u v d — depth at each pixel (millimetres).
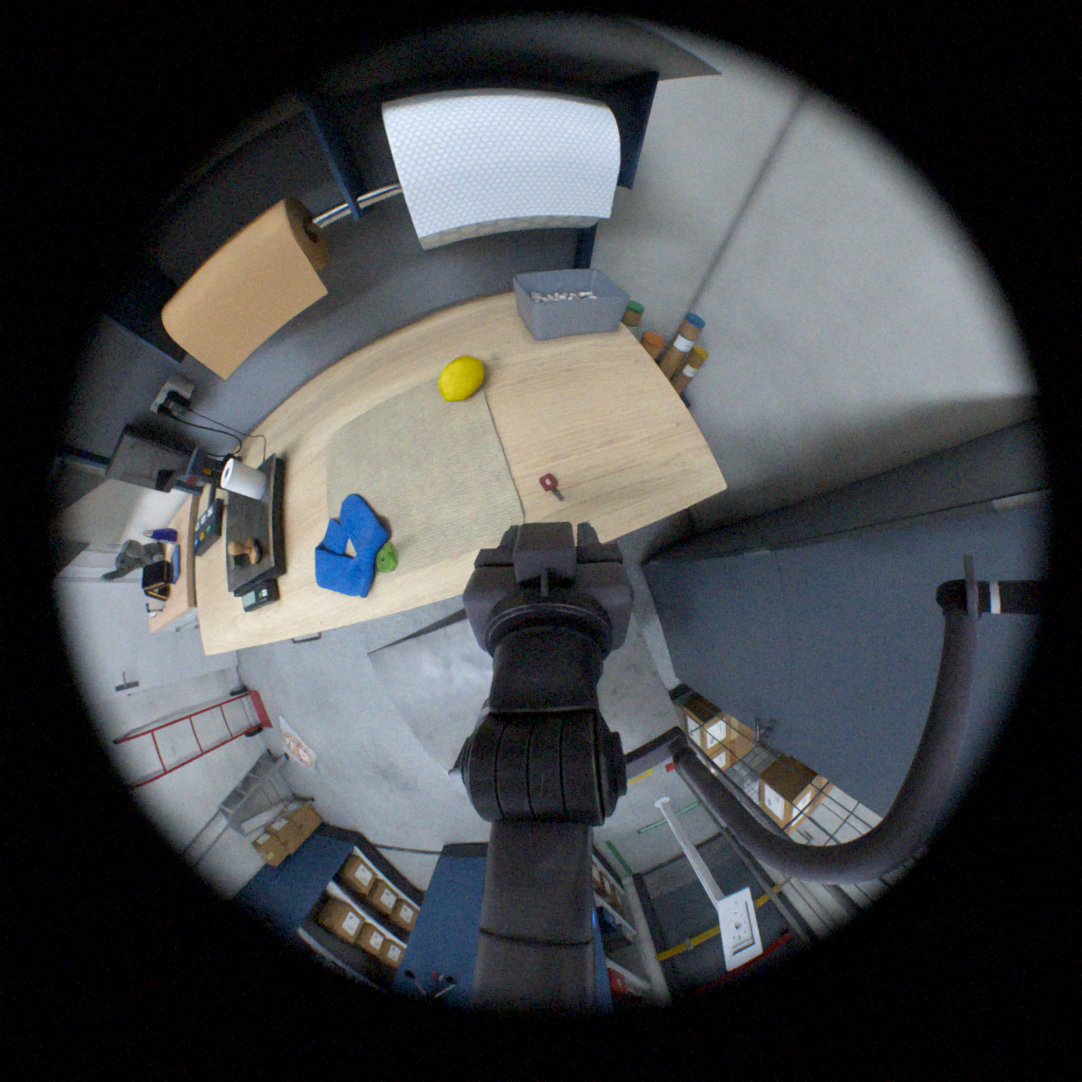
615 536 374
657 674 397
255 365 247
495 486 377
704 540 953
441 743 340
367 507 352
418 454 383
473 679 383
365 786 762
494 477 380
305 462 375
